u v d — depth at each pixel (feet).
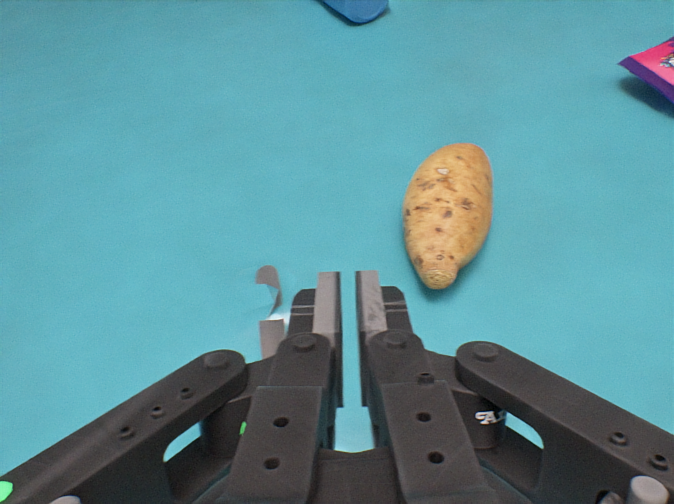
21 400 0.970
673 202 1.113
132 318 1.063
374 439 0.384
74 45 1.832
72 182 1.357
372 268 1.082
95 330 1.054
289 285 1.062
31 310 1.103
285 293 1.052
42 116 1.567
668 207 1.106
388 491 0.265
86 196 1.316
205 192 1.281
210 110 1.499
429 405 0.295
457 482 0.245
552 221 1.112
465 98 1.415
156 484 0.315
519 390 0.330
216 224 1.208
